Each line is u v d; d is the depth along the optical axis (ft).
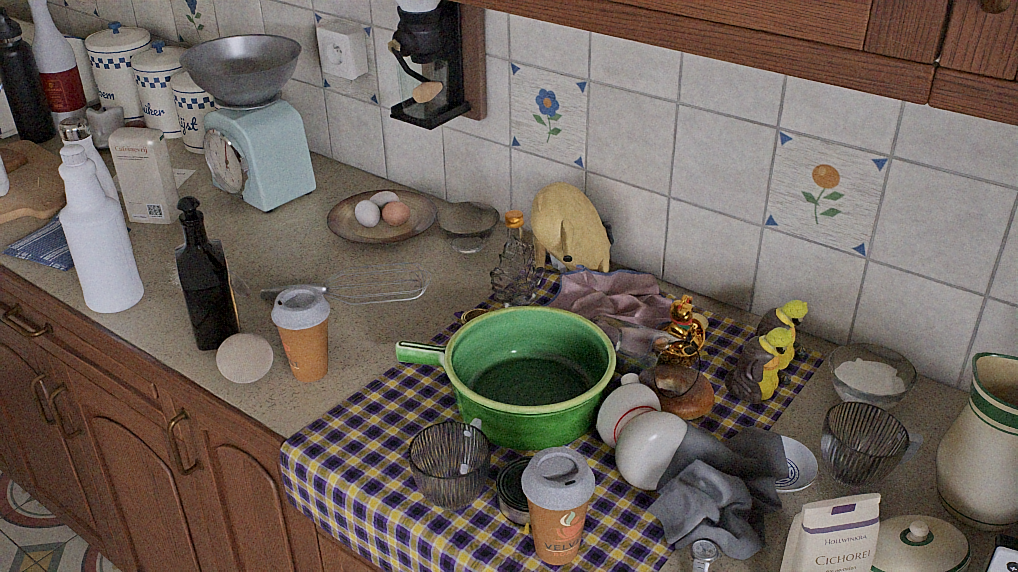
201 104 6.094
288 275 5.015
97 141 6.299
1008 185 3.615
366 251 5.207
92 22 7.268
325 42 5.486
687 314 4.181
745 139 4.221
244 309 4.755
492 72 4.970
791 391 4.146
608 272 4.887
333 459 3.834
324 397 4.170
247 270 5.063
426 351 4.080
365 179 5.941
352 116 5.845
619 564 3.364
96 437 5.756
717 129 4.286
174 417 4.582
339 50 5.517
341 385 4.237
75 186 4.396
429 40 4.712
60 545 7.358
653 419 3.522
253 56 5.656
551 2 3.207
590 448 3.865
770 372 4.012
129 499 5.812
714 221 4.524
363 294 4.850
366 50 5.495
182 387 4.283
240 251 5.230
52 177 5.907
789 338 3.917
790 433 3.925
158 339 4.553
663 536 3.468
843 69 2.688
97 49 6.413
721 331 4.525
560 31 4.581
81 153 4.366
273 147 5.464
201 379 4.290
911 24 2.507
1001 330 3.884
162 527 5.662
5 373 6.235
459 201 5.586
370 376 4.288
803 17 2.679
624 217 4.858
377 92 5.603
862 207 4.020
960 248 3.837
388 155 5.799
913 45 2.528
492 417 3.770
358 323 4.636
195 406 4.289
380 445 3.902
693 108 4.317
